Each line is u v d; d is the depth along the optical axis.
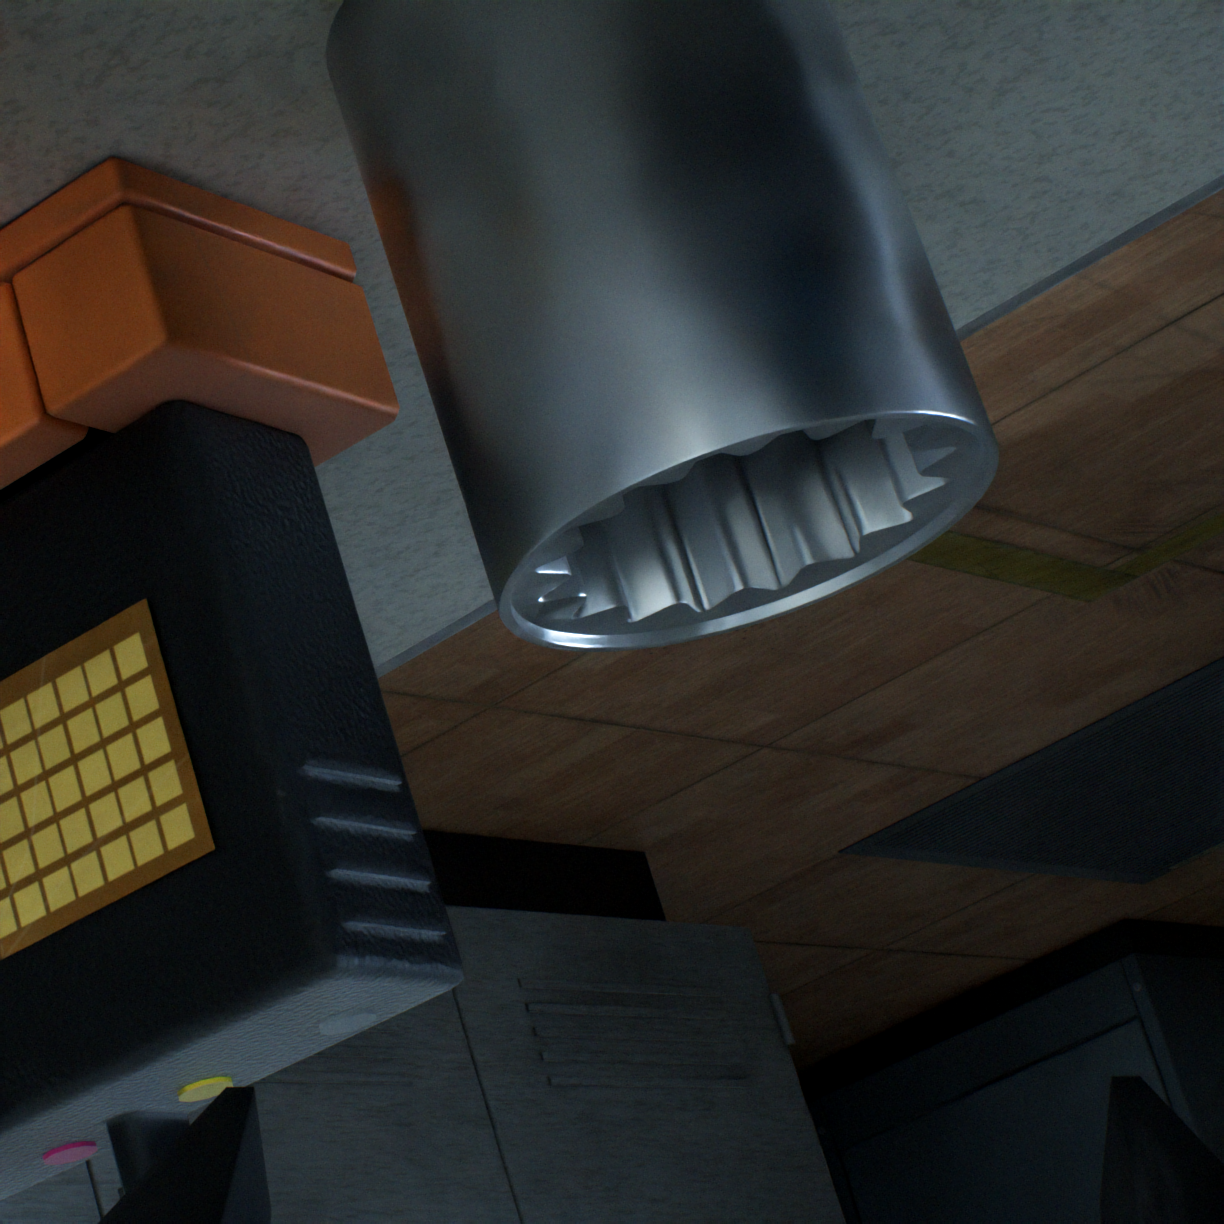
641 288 0.235
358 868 0.258
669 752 3.151
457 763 3.019
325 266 0.285
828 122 0.243
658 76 0.239
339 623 0.272
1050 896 4.036
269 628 0.263
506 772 3.077
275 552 0.269
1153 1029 4.165
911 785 3.460
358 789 0.263
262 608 0.264
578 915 3.149
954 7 0.281
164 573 0.265
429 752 2.972
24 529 0.274
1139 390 2.656
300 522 0.274
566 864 3.302
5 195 0.268
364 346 0.283
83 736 0.267
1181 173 0.321
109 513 0.269
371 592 0.362
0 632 0.274
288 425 0.279
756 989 3.313
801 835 3.514
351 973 0.253
